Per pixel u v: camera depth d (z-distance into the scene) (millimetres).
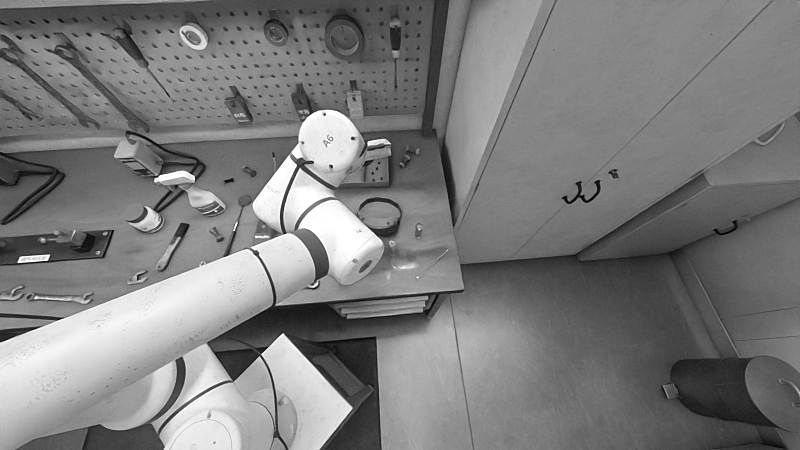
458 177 1150
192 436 573
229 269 340
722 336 1644
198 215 1084
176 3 755
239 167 1182
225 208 1099
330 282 986
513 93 659
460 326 1704
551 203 1172
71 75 897
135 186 1132
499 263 1878
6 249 999
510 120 734
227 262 348
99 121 1058
